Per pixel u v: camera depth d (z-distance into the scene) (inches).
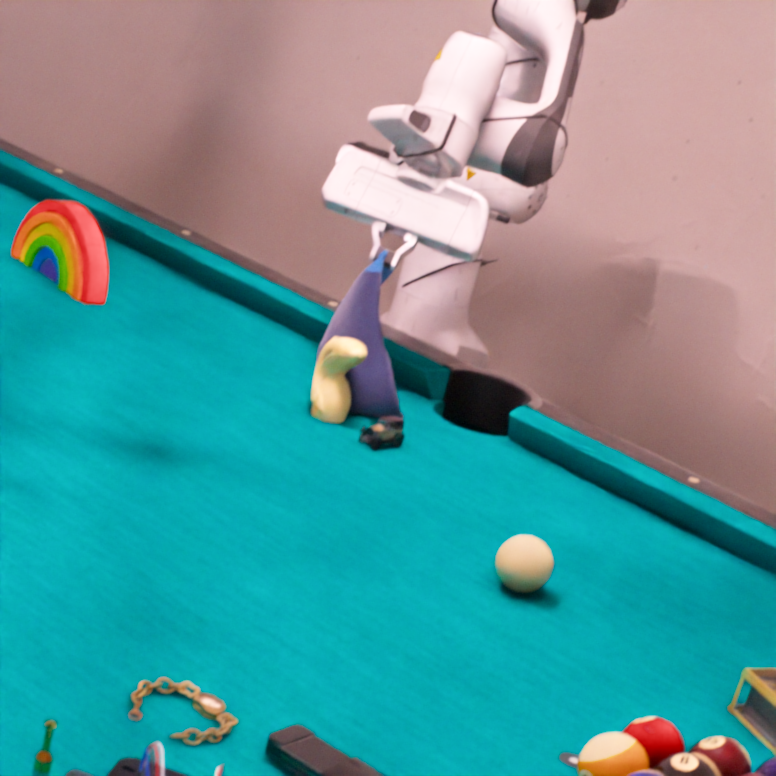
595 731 61.70
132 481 72.09
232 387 85.95
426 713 59.89
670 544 80.97
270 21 153.05
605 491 85.53
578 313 136.41
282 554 69.17
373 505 76.35
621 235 133.54
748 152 126.51
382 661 62.73
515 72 103.02
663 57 130.07
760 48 125.20
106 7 165.35
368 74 146.97
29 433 74.00
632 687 65.79
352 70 147.96
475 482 82.17
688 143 129.42
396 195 86.56
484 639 66.55
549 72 92.22
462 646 65.51
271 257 155.01
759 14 125.00
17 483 68.94
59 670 56.20
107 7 165.27
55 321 88.46
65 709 54.05
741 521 81.32
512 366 140.52
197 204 159.95
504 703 62.02
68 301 92.01
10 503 67.04
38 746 51.65
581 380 136.72
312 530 72.13
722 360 129.17
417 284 105.60
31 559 63.09
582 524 80.55
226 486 74.16
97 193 107.98
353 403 86.08
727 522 81.12
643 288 132.75
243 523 71.01
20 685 54.67
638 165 132.15
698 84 128.50
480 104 87.70
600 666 66.84
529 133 89.27
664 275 131.56
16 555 63.07
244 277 98.57
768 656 71.64
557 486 84.48
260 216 155.43
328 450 81.22
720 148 127.86
